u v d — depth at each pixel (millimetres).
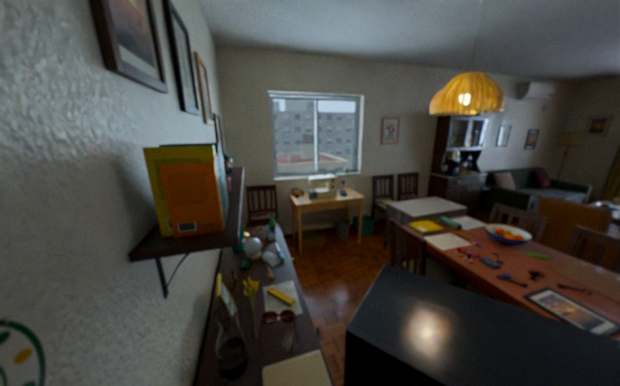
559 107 4675
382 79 3230
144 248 471
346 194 3044
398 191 3746
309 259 2835
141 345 470
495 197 4117
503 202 3993
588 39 2396
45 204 282
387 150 3573
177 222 510
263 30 2136
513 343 771
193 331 820
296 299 1096
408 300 967
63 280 298
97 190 380
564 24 2047
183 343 710
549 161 5052
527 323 850
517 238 1688
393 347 759
